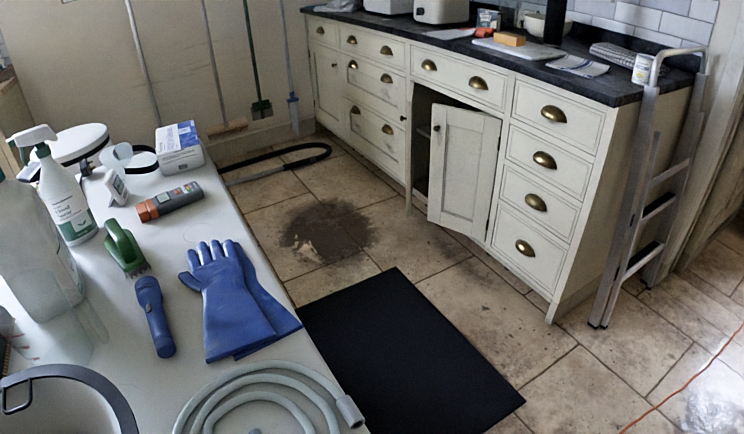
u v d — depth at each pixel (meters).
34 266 0.567
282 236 2.017
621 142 1.083
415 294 1.663
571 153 1.177
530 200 1.370
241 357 0.569
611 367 1.329
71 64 1.932
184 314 0.640
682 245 1.548
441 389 1.308
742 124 1.232
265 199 2.297
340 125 2.609
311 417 0.496
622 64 1.191
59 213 0.741
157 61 2.198
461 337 1.475
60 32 1.815
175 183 0.996
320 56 2.538
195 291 0.684
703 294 1.566
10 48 1.699
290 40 2.571
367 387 1.326
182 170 1.043
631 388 1.252
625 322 1.487
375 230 2.032
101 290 0.686
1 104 1.508
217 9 2.226
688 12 1.142
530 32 1.491
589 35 1.513
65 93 1.989
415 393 1.303
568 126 1.151
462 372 1.358
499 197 1.539
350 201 2.248
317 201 2.261
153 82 2.248
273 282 0.700
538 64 1.186
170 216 0.875
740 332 1.375
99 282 0.703
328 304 1.633
